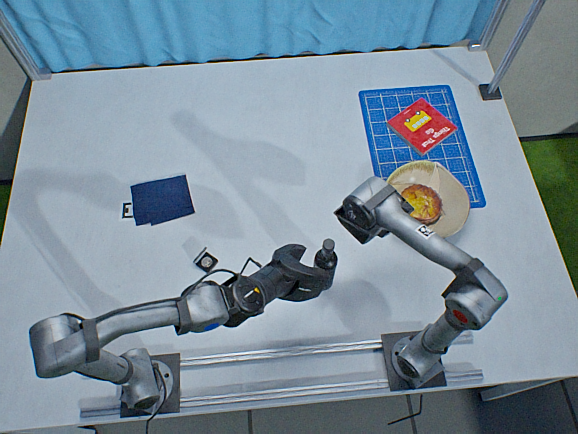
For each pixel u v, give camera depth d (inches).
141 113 58.90
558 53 72.69
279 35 60.16
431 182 53.42
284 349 45.43
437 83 61.19
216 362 44.90
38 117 58.57
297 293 38.48
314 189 54.17
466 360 45.82
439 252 27.97
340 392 44.21
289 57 67.88
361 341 45.79
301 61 62.79
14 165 83.95
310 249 50.89
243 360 45.11
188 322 29.57
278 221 52.36
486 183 54.60
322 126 58.10
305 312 47.85
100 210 52.89
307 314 47.76
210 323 30.42
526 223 52.35
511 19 65.78
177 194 53.12
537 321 47.52
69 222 52.22
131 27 57.21
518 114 85.58
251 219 52.46
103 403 43.99
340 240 51.37
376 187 30.63
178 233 51.68
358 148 56.69
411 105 58.54
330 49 62.93
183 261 50.24
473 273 27.11
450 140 57.11
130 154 56.20
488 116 58.86
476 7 59.82
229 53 62.39
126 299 48.39
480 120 58.59
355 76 61.67
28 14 54.22
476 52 63.60
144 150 56.46
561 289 49.01
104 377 33.36
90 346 26.53
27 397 44.20
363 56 63.22
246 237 51.49
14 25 56.05
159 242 51.20
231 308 31.76
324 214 52.76
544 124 89.21
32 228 51.89
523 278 49.52
